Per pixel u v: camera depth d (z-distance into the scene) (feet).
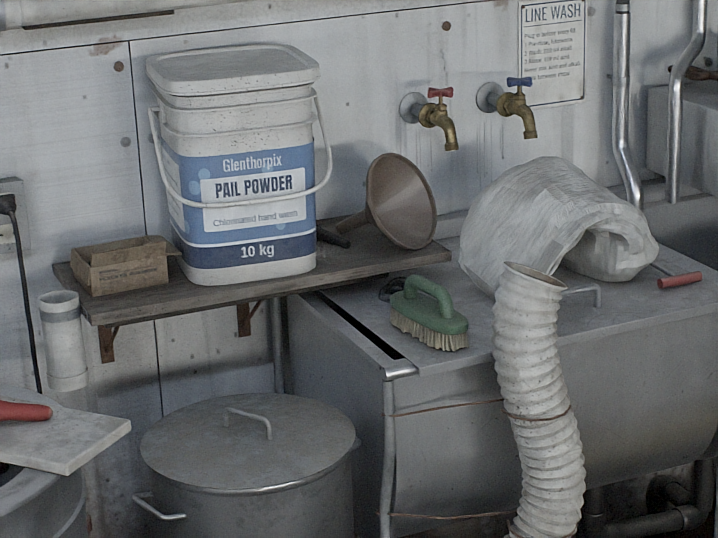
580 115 9.399
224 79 7.407
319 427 7.574
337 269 7.988
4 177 8.026
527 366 7.040
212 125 7.509
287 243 7.846
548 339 7.046
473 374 7.521
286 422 7.623
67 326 7.569
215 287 7.792
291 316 8.670
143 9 7.735
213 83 7.397
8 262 8.178
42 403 6.853
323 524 7.296
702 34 9.387
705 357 8.110
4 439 6.498
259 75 7.456
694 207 9.699
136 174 8.324
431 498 7.701
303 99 7.602
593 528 9.077
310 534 7.249
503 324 7.035
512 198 8.106
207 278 7.803
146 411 8.791
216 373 8.906
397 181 8.454
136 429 8.800
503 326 7.031
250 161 7.628
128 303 7.613
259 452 7.309
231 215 7.696
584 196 7.960
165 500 7.276
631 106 9.535
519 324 6.971
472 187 9.237
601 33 9.279
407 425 7.452
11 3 7.424
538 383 7.074
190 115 7.484
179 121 7.530
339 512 7.396
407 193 8.484
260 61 7.855
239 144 7.583
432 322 7.358
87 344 8.512
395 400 7.378
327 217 8.892
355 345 7.542
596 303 7.861
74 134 8.111
